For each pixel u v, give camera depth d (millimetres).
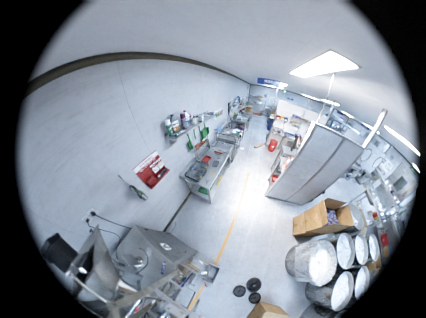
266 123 5292
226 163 2406
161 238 740
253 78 2559
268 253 944
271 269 711
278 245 1013
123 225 568
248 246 1101
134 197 728
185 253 714
